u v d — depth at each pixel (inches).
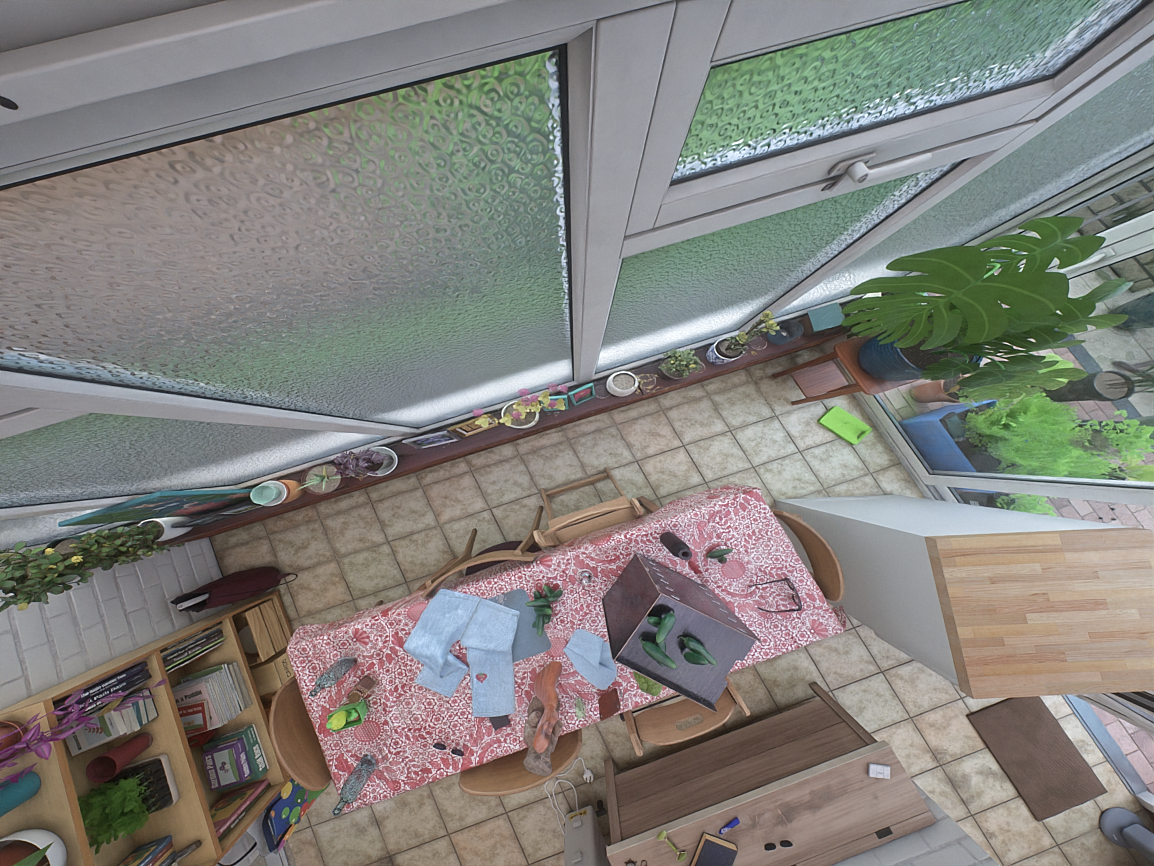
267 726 62.93
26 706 43.27
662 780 64.47
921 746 72.68
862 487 81.82
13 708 44.48
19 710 42.95
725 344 57.06
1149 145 34.53
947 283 36.74
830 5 11.09
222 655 64.66
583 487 81.72
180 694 58.72
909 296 39.91
